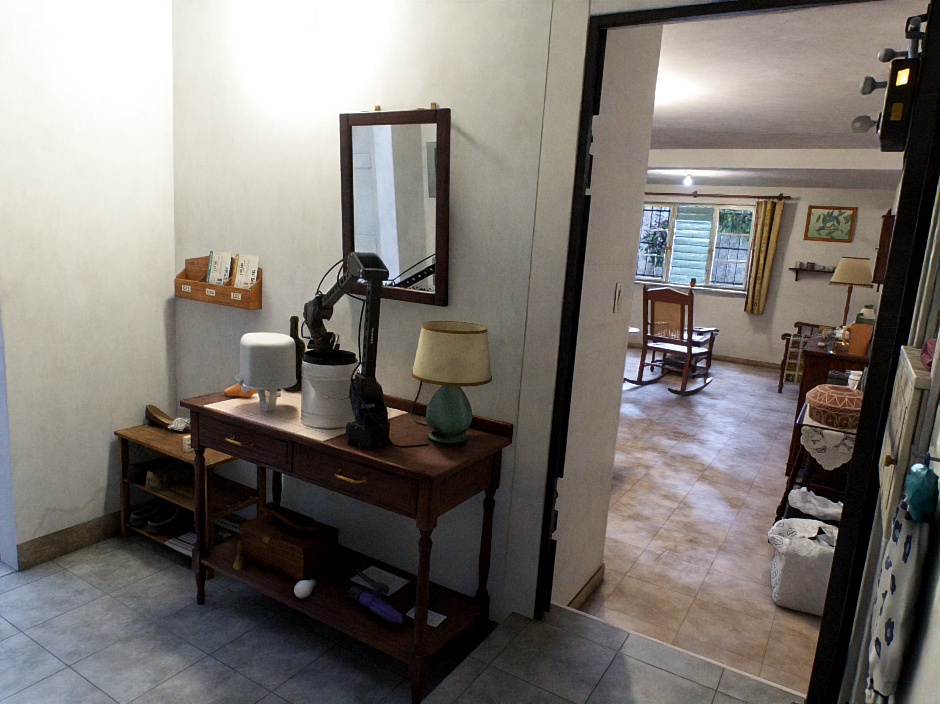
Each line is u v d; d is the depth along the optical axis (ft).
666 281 29.599
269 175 8.499
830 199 25.605
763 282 26.636
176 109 9.311
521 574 7.212
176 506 9.546
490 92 6.704
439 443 6.612
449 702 5.825
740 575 9.688
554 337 6.661
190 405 7.441
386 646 6.464
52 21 7.850
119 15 8.513
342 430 6.805
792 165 16.804
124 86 8.712
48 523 8.724
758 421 18.632
